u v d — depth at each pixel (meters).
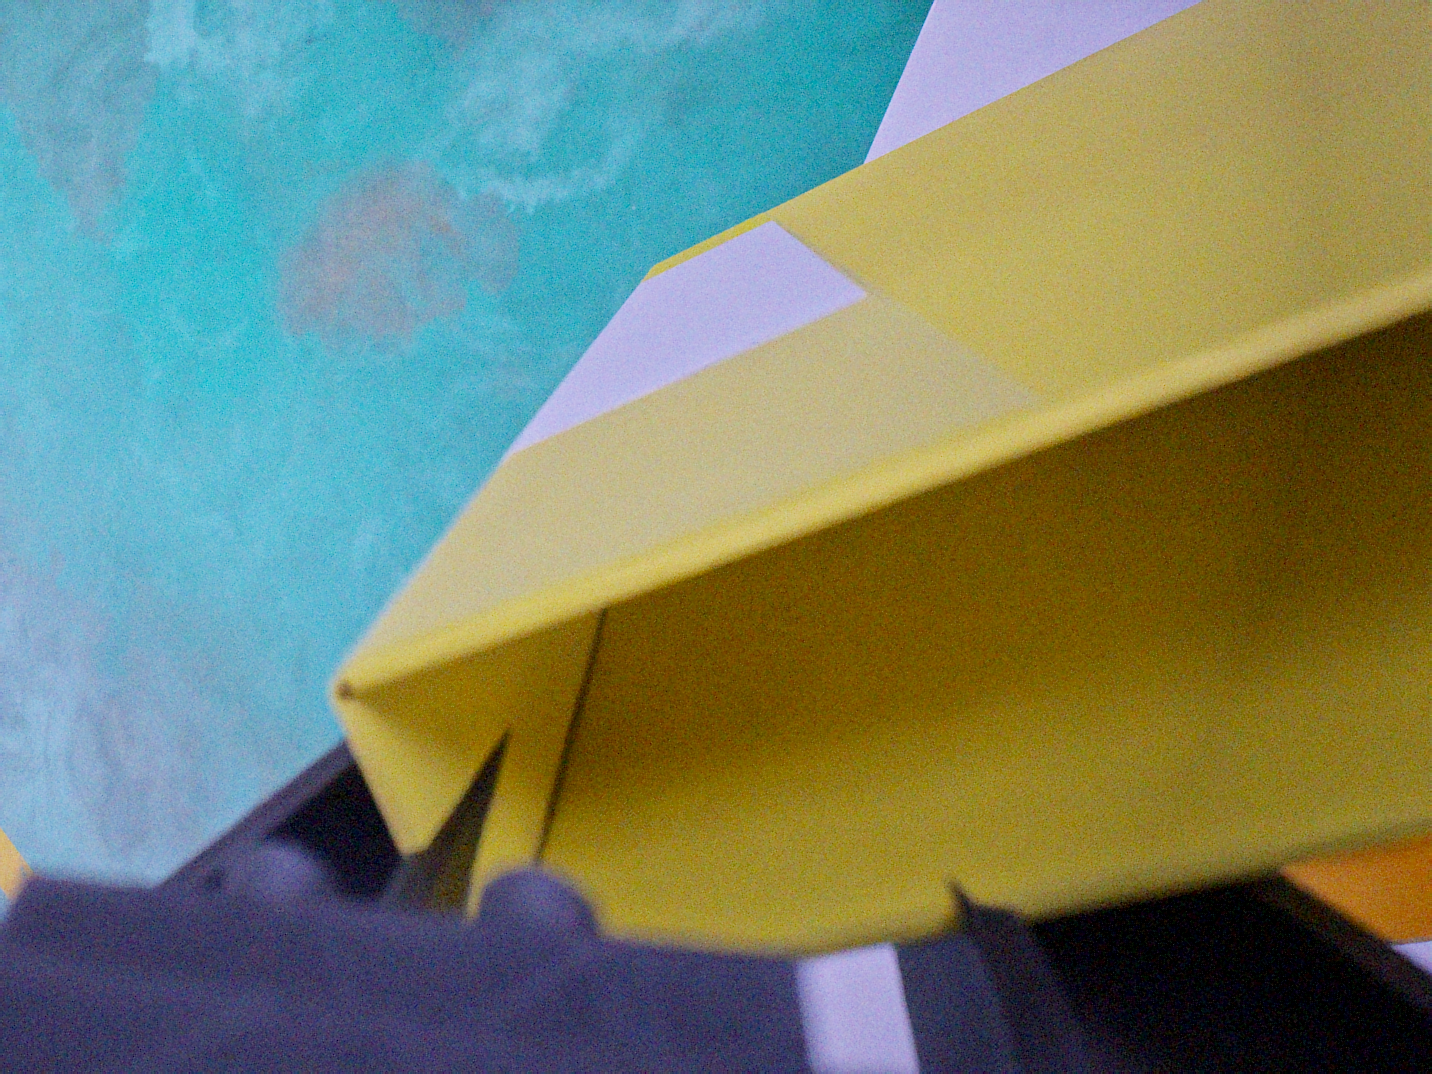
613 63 1.417
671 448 0.073
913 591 0.079
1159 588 0.064
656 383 0.103
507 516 0.078
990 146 0.173
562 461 0.089
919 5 1.175
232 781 1.610
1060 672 0.060
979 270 0.080
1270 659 0.053
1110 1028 0.064
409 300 1.567
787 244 0.178
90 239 2.114
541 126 1.473
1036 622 0.067
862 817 0.057
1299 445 0.072
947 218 0.116
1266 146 0.074
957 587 0.076
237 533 1.703
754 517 0.050
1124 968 0.061
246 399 1.747
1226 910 0.054
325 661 1.540
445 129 1.583
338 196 1.699
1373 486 0.063
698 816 0.064
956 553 0.082
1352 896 0.289
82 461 1.997
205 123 1.950
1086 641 0.062
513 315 1.445
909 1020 0.071
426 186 1.586
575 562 0.058
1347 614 0.053
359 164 1.683
